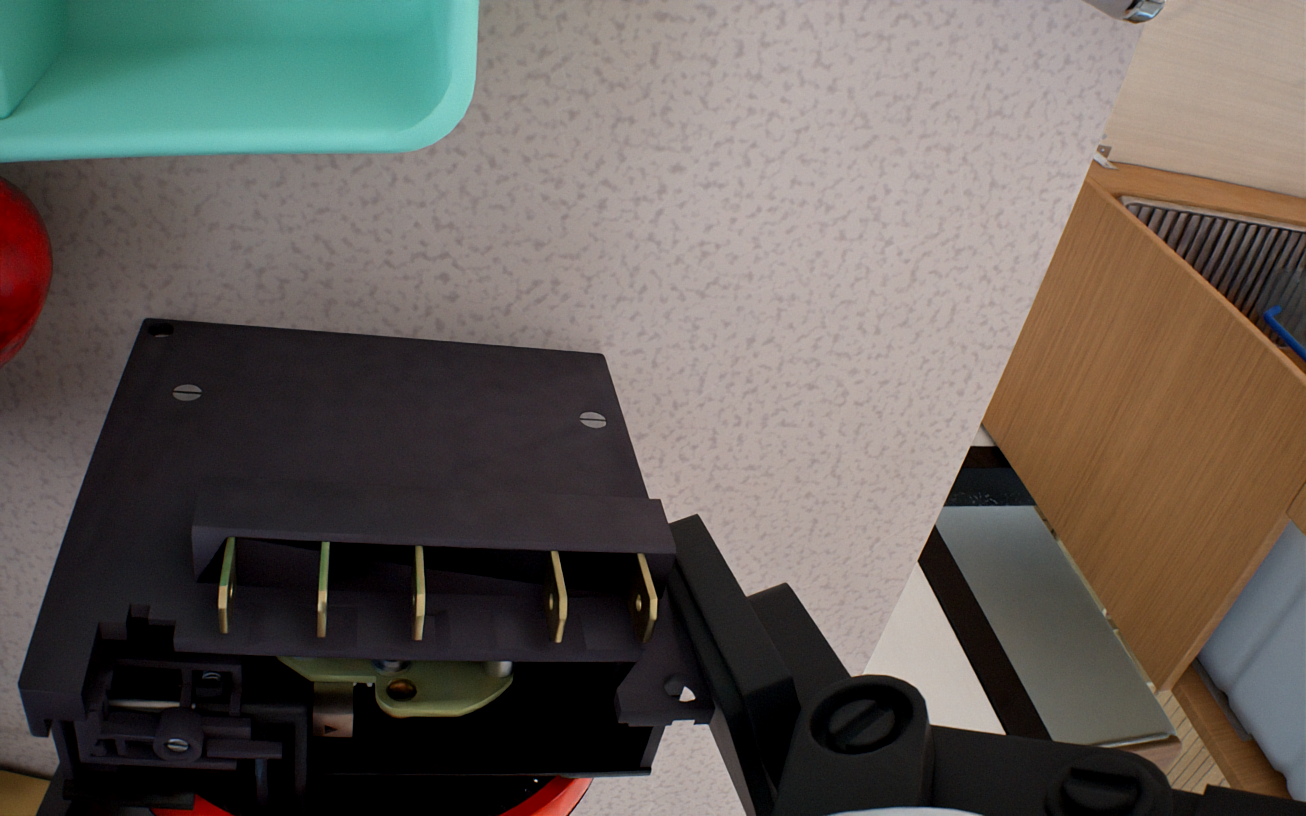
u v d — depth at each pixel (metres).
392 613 0.104
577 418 0.141
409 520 0.105
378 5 0.116
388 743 0.115
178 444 0.117
